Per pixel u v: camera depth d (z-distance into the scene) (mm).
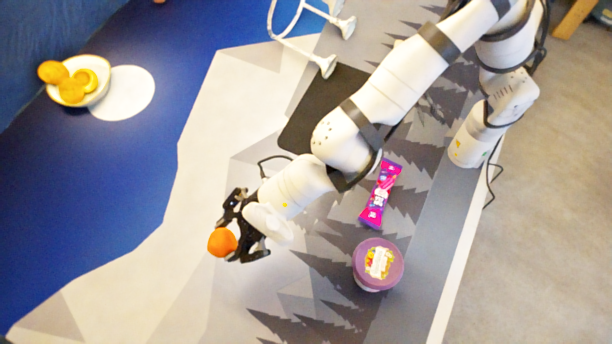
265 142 1110
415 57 485
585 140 1937
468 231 992
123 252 974
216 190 1046
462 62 1232
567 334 1547
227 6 1353
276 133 1123
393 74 497
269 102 1172
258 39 1284
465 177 1056
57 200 1038
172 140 1116
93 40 1289
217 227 741
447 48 474
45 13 1117
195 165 1080
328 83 1196
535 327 1559
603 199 1798
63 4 1168
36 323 902
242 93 1187
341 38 1282
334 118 531
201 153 1097
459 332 1554
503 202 1796
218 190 1046
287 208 609
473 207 1020
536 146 1924
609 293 1614
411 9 1338
